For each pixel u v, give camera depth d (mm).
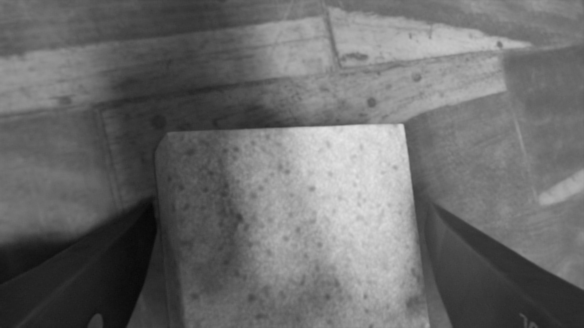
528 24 207
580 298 80
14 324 73
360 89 166
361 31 169
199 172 108
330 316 117
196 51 143
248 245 111
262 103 150
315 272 118
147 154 134
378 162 129
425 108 178
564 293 82
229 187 111
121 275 105
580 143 213
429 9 184
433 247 119
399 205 130
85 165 126
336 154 124
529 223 194
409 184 133
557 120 208
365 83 168
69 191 124
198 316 104
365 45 169
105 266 98
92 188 127
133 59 135
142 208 119
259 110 149
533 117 202
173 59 140
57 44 127
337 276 119
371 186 127
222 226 109
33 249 119
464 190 181
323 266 118
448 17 188
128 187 130
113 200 128
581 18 224
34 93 123
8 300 79
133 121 133
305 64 158
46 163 123
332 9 165
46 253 120
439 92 182
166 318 131
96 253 96
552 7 216
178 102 139
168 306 124
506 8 203
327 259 119
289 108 154
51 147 124
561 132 209
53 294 81
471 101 188
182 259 105
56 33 127
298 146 120
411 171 172
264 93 151
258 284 111
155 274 131
